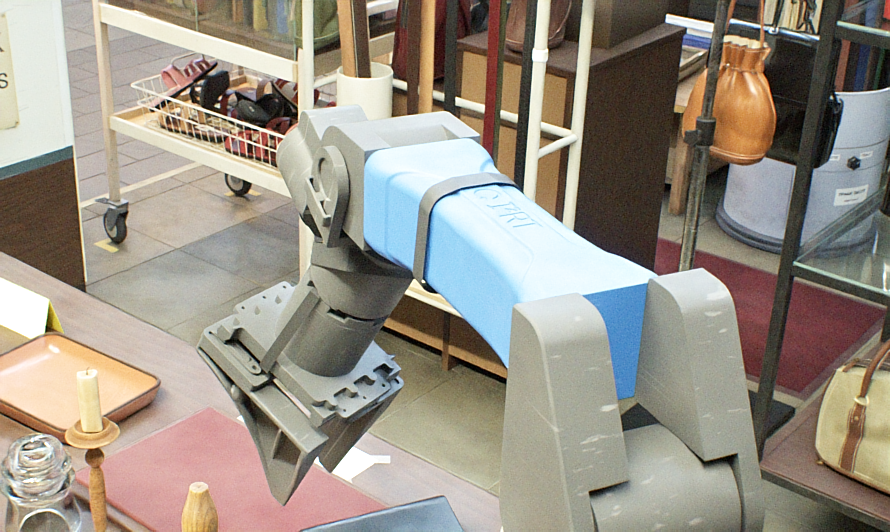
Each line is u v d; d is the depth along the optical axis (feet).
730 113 8.431
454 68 8.808
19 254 10.289
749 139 8.419
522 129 8.619
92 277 11.700
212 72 16.868
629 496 1.730
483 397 10.125
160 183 13.622
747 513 1.791
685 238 8.685
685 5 15.900
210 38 10.476
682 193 13.231
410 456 4.145
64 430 4.080
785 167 12.263
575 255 1.887
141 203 13.159
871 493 7.854
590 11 8.341
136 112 11.893
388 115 9.475
